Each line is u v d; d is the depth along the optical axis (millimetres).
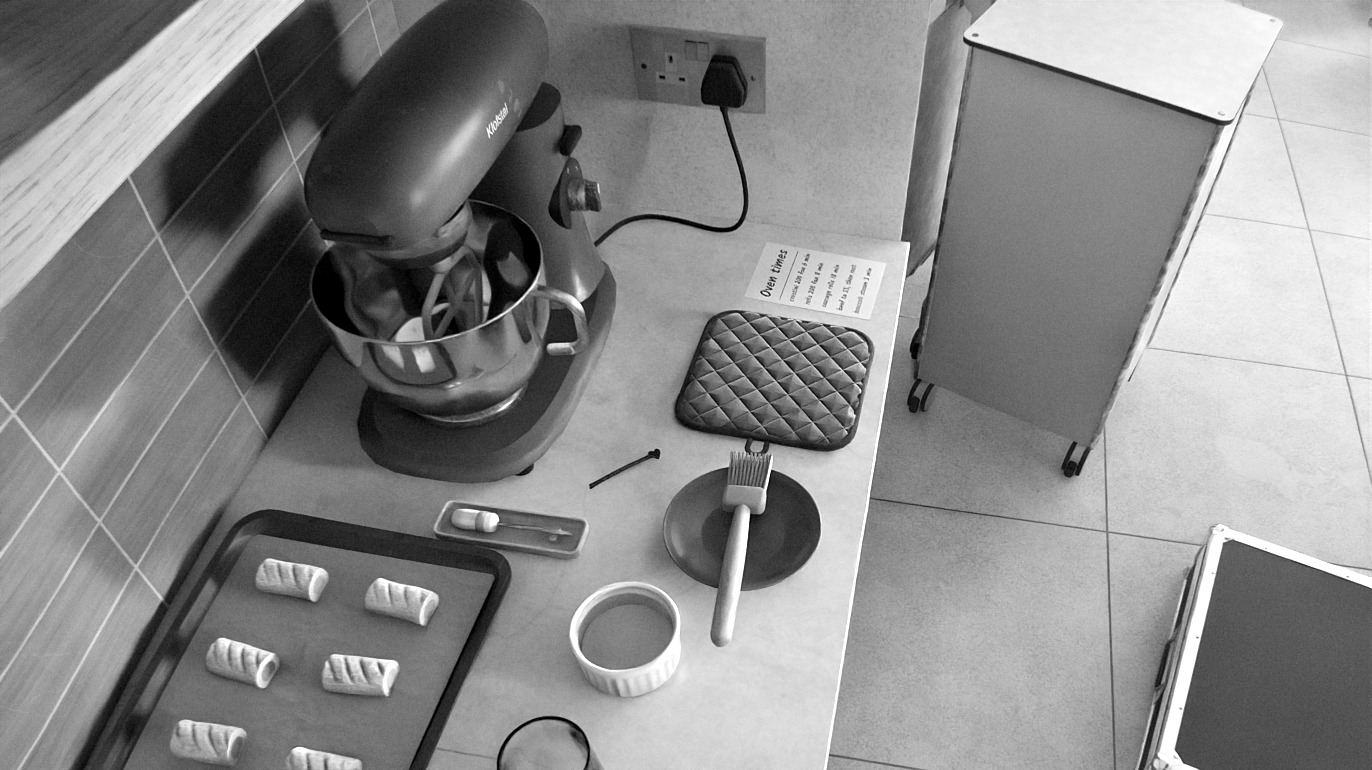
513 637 848
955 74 1879
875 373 1064
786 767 788
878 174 1138
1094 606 1974
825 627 868
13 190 326
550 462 968
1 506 641
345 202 721
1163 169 1597
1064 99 1595
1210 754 1607
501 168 942
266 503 923
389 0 1038
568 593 878
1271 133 3080
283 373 975
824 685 833
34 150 332
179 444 833
